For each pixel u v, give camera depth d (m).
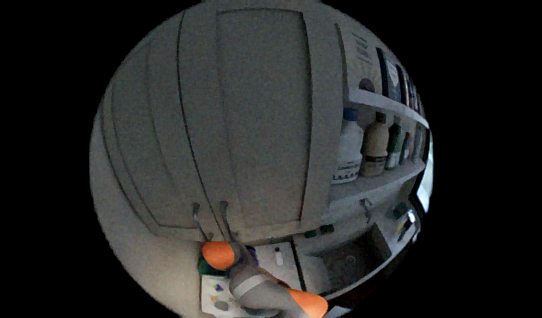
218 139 0.260
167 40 0.144
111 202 0.242
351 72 0.297
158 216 0.363
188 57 0.177
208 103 0.226
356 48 0.253
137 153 0.257
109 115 0.181
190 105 0.223
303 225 0.414
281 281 0.624
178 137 0.248
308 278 0.624
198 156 0.272
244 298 0.283
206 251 0.421
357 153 0.471
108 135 0.206
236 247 0.487
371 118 0.578
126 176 0.273
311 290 0.545
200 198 0.324
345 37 0.235
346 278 0.691
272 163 0.305
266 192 0.341
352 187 0.505
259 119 0.258
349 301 0.718
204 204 0.335
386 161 0.548
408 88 0.331
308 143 0.290
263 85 0.228
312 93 0.232
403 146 0.532
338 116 0.256
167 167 0.276
